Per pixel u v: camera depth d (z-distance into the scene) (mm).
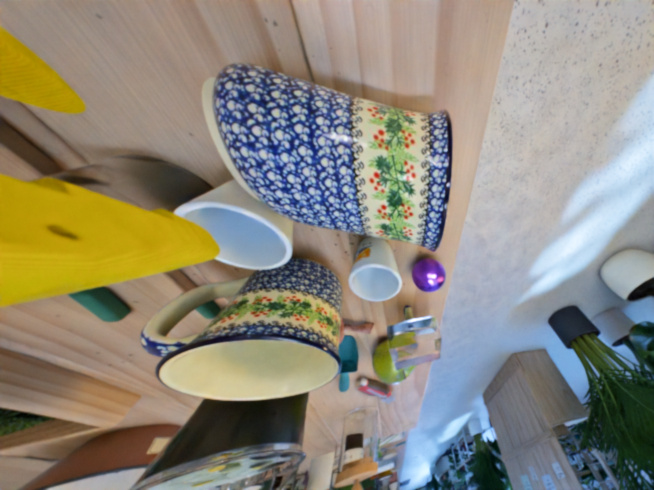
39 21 128
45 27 129
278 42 137
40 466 366
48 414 254
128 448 339
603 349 2015
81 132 150
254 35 134
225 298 240
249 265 160
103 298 207
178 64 137
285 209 131
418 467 8330
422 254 257
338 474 471
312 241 215
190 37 133
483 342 2418
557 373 2775
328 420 548
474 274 1578
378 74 151
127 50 134
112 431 352
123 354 263
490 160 1045
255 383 189
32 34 130
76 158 157
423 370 492
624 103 1049
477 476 4615
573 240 1589
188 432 188
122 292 216
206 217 151
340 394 467
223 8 129
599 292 2244
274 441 197
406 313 306
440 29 146
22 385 240
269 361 202
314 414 502
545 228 1436
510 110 935
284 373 202
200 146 158
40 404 248
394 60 149
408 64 151
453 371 2797
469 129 182
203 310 227
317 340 161
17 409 241
